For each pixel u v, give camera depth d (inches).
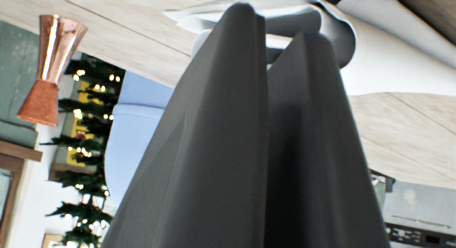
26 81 88.67
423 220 178.36
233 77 2.18
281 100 2.53
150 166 2.46
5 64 86.16
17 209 187.92
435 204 177.27
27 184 189.55
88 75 112.13
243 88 2.18
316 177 2.15
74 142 104.04
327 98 2.34
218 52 2.27
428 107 28.37
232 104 2.11
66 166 190.89
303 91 2.39
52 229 197.86
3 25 85.33
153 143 2.60
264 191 2.01
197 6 15.69
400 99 28.19
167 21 24.66
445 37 19.16
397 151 42.20
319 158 2.19
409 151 41.09
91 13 25.91
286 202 2.27
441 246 173.58
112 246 2.58
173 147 2.28
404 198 183.23
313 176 2.17
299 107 2.38
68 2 25.03
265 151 2.10
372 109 31.55
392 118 32.49
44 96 27.62
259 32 2.40
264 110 2.20
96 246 111.96
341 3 15.07
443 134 33.32
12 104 87.52
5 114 86.92
